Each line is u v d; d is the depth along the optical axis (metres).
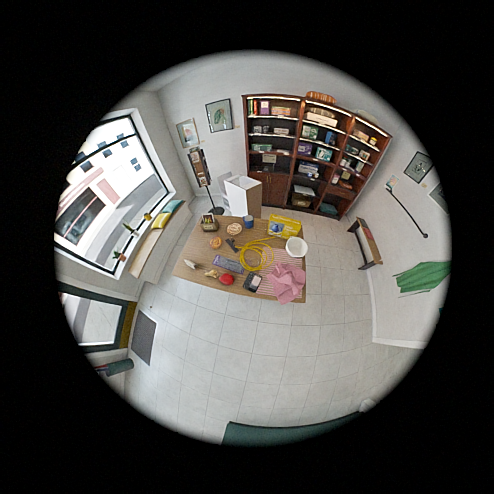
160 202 1.708
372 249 1.136
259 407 0.492
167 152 1.250
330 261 1.528
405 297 0.500
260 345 1.000
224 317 1.190
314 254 1.607
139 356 0.680
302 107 0.565
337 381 0.558
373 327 0.833
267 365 0.853
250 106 0.688
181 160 1.646
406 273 0.552
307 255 1.604
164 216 1.458
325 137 0.952
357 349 0.752
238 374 0.788
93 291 0.438
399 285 0.601
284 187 1.716
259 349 0.973
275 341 1.018
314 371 0.730
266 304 1.269
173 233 1.681
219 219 0.998
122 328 0.741
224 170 1.887
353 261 1.495
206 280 0.700
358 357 0.676
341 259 1.533
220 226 0.950
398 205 0.690
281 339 1.026
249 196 1.278
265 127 0.921
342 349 0.819
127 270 1.036
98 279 0.541
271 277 0.699
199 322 1.138
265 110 0.728
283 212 2.116
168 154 1.294
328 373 0.669
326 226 1.918
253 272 0.726
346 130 0.627
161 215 1.473
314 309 1.186
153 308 1.167
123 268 0.951
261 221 0.964
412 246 0.509
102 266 0.690
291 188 1.828
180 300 1.277
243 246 0.834
